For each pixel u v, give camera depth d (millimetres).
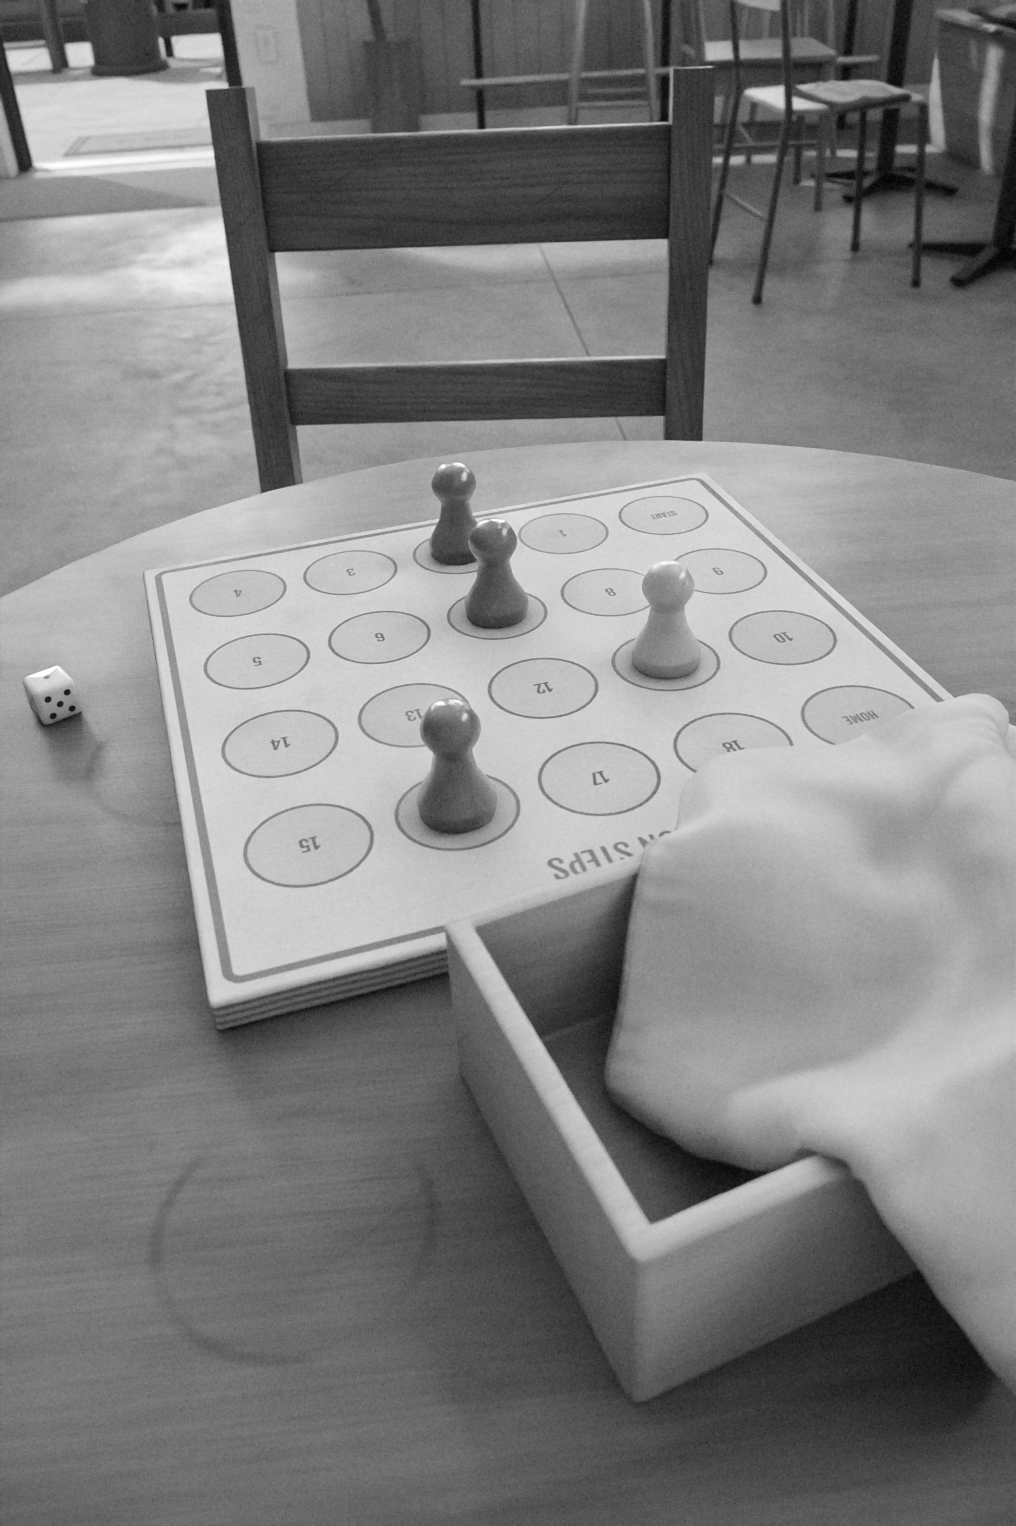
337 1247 289
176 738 440
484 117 5020
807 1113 248
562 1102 253
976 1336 238
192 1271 286
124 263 3888
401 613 504
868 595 524
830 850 310
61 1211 300
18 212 4529
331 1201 299
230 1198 301
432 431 2644
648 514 568
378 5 4623
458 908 363
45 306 3543
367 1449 252
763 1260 243
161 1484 248
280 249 1020
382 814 400
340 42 4900
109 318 3418
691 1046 304
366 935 355
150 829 418
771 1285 251
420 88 5023
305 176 991
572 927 311
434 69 4987
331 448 2593
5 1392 265
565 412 1074
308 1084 328
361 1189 302
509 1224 292
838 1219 247
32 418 2817
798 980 299
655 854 311
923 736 337
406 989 354
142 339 3251
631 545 544
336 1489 246
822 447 2487
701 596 505
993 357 2864
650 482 596
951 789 310
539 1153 270
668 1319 241
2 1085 332
